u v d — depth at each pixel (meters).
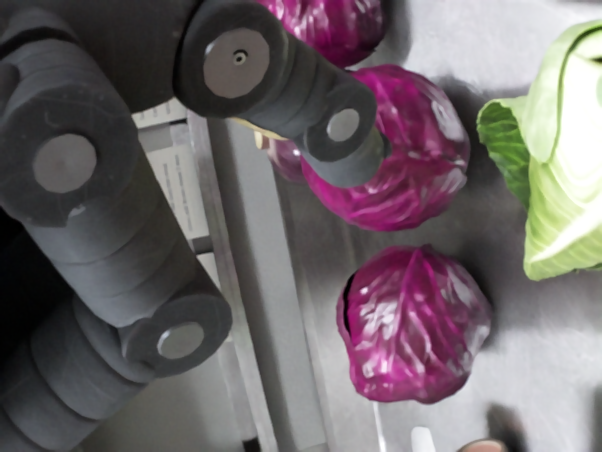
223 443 0.804
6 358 0.068
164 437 0.772
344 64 0.531
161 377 0.073
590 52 0.198
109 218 0.051
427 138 0.397
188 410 0.782
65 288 0.080
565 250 0.268
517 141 0.357
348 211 0.440
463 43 0.434
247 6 0.078
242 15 0.078
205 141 0.712
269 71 0.089
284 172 0.596
